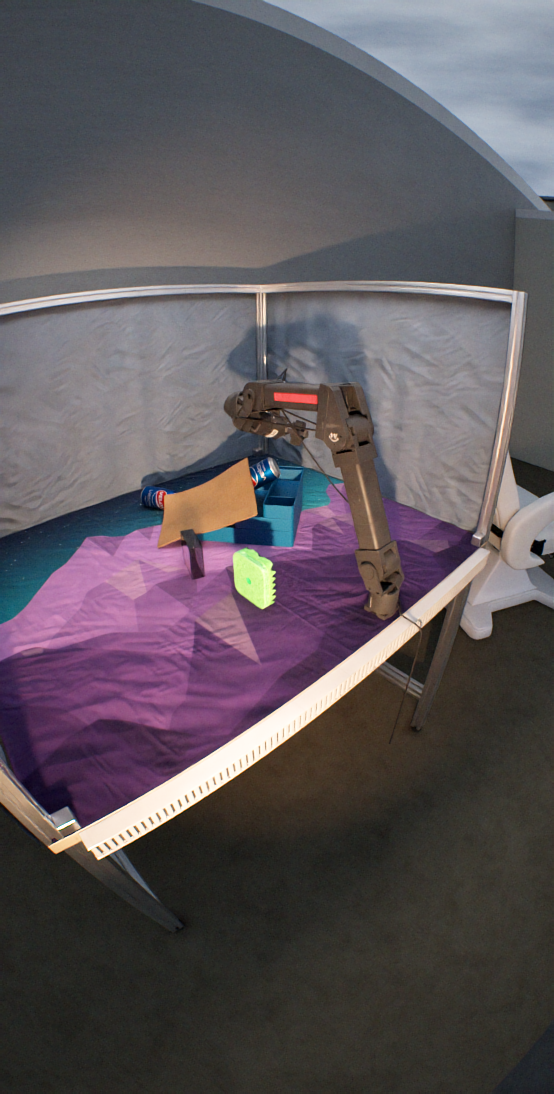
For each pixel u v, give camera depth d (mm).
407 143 2015
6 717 586
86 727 594
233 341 1452
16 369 988
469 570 996
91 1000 577
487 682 1717
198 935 837
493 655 1863
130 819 467
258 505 1196
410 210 2281
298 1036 547
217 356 1432
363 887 985
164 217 1384
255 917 903
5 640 751
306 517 1235
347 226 2009
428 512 1249
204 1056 470
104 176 1147
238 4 940
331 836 1155
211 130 1298
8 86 701
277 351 1495
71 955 700
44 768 515
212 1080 394
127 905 896
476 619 2016
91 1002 571
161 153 1232
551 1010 458
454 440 1107
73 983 614
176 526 1109
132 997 618
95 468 1275
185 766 550
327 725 1571
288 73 1326
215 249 1595
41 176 998
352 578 970
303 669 728
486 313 908
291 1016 608
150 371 1286
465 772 1331
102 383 1188
